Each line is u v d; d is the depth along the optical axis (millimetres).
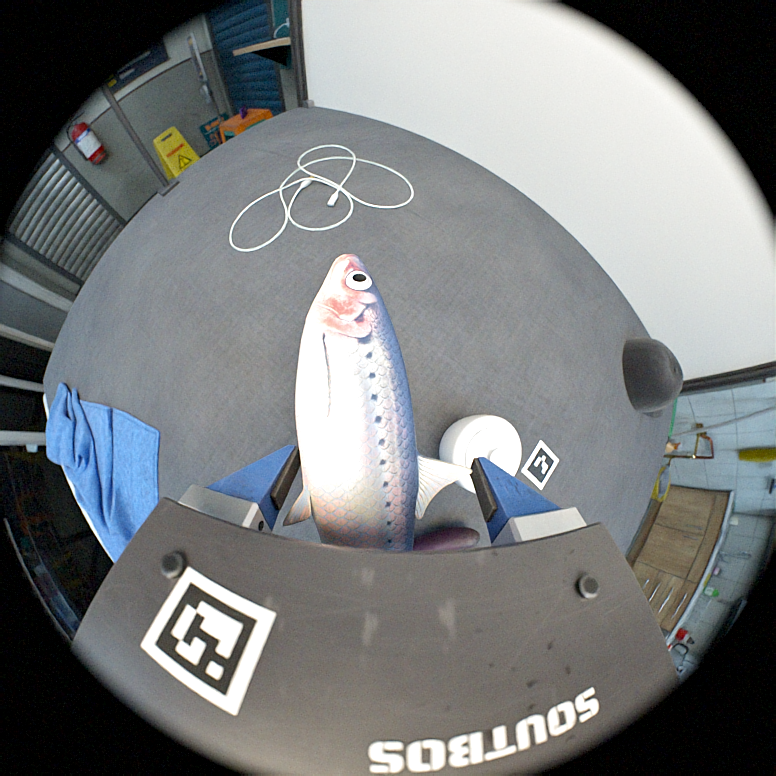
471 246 356
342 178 353
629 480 336
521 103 206
